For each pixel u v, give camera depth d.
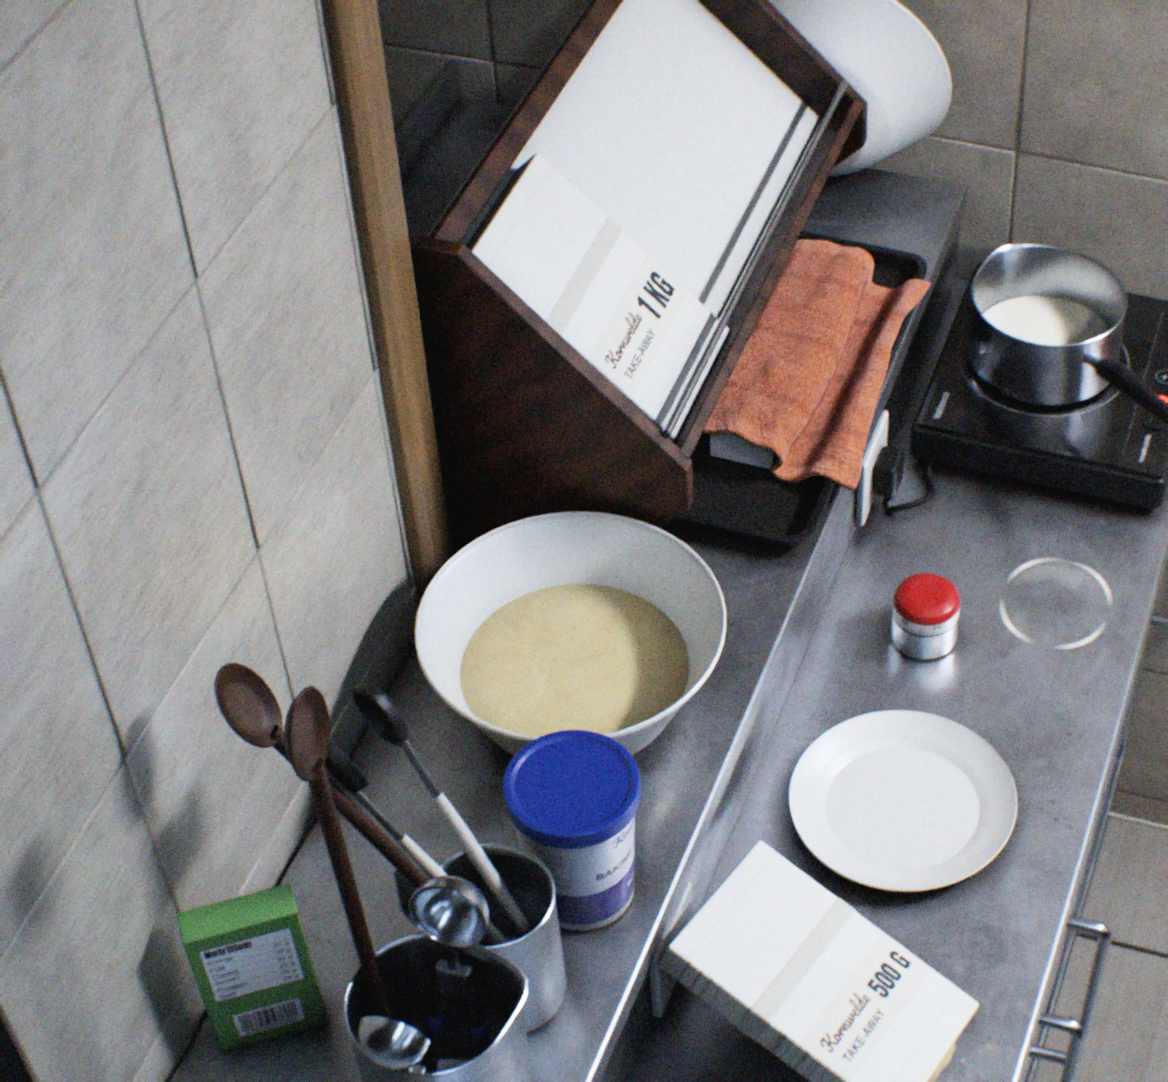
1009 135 2.304
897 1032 1.719
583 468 1.851
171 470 1.448
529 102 1.903
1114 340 2.173
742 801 1.948
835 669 2.056
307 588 1.703
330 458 1.690
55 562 1.330
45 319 1.256
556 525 1.872
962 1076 1.749
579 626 1.858
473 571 1.855
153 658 1.483
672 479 1.822
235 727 1.456
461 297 1.760
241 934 1.557
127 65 1.275
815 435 2.074
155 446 1.420
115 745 1.458
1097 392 2.206
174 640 1.507
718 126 2.074
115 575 1.407
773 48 2.137
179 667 1.523
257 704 1.484
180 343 1.420
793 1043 1.684
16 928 1.378
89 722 1.416
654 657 1.830
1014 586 2.116
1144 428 2.177
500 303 1.749
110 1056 1.546
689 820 1.784
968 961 1.825
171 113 1.338
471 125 2.470
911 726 1.986
